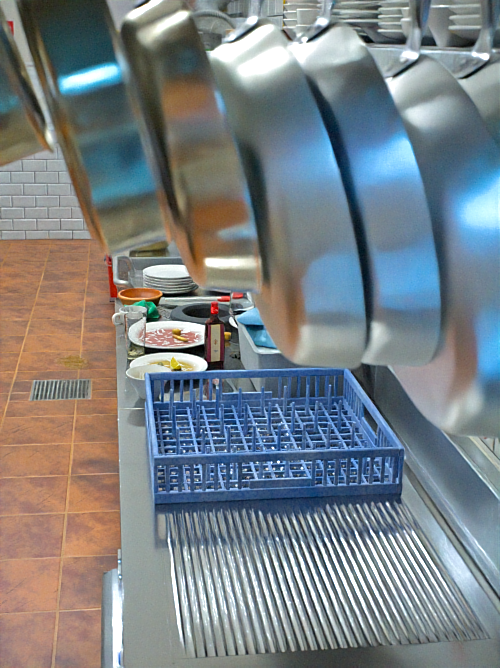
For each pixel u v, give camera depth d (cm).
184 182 64.7
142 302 312.9
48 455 421.8
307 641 147.9
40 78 63.5
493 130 68.5
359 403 226.3
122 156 64.1
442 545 176.8
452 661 143.8
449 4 123.9
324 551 173.4
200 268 70.0
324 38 70.3
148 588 161.2
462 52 112.5
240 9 517.1
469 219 64.8
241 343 268.4
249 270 69.6
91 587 322.0
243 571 166.5
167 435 220.6
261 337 262.6
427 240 64.9
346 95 65.9
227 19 458.5
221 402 238.1
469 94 71.7
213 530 180.5
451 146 66.1
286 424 227.5
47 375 520.0
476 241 64.8
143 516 185.3
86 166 63.8
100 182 64.7
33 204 850.2
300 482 193.1
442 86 68.8
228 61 68.9
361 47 67.2
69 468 409.9
